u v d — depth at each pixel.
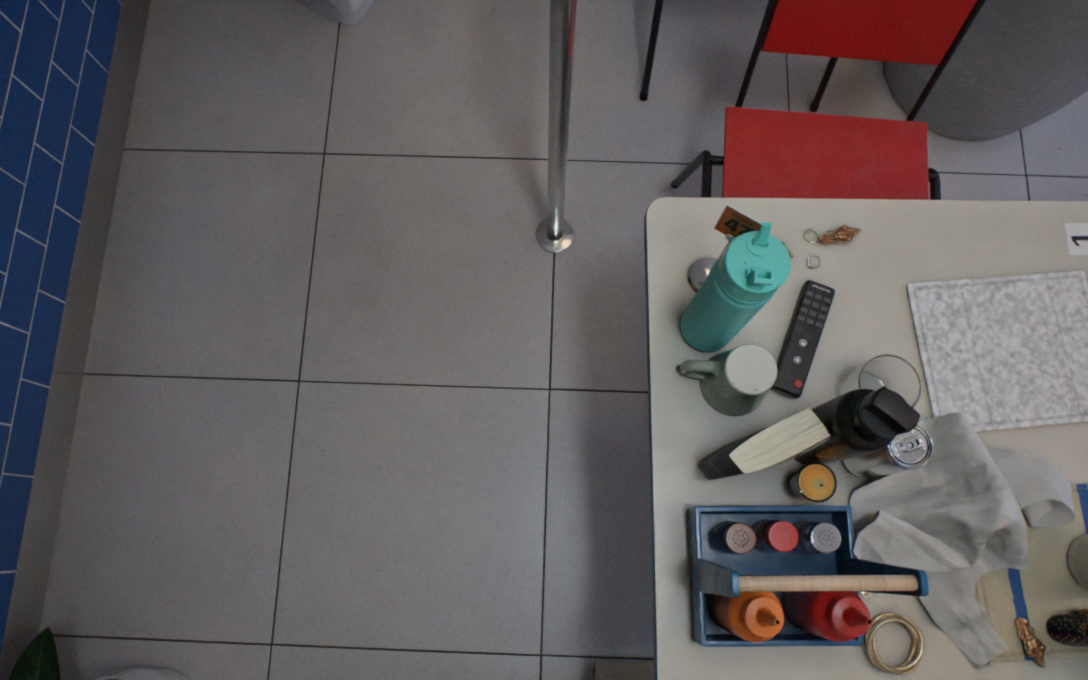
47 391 1.689
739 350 0.971
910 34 1.315
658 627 0.986
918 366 1.063
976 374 1.056
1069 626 0.951
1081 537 0.999
